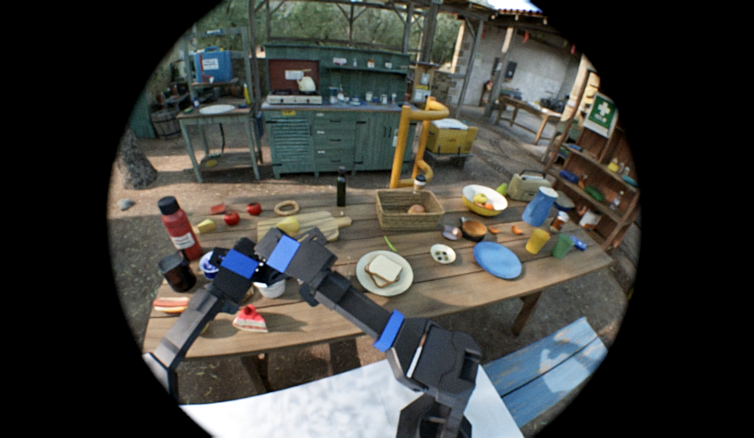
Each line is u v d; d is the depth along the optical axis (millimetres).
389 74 2856
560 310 1703
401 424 553
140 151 2428
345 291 349
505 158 4307
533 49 7663
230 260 401
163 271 648
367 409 582
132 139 2262
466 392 269
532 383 869
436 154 3295
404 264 918
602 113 2068
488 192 1367
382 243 1020
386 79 2886
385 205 1217
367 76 2808
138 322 1253
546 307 1720
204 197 2389
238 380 1144
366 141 2805
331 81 2741
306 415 554
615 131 1948
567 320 1630
